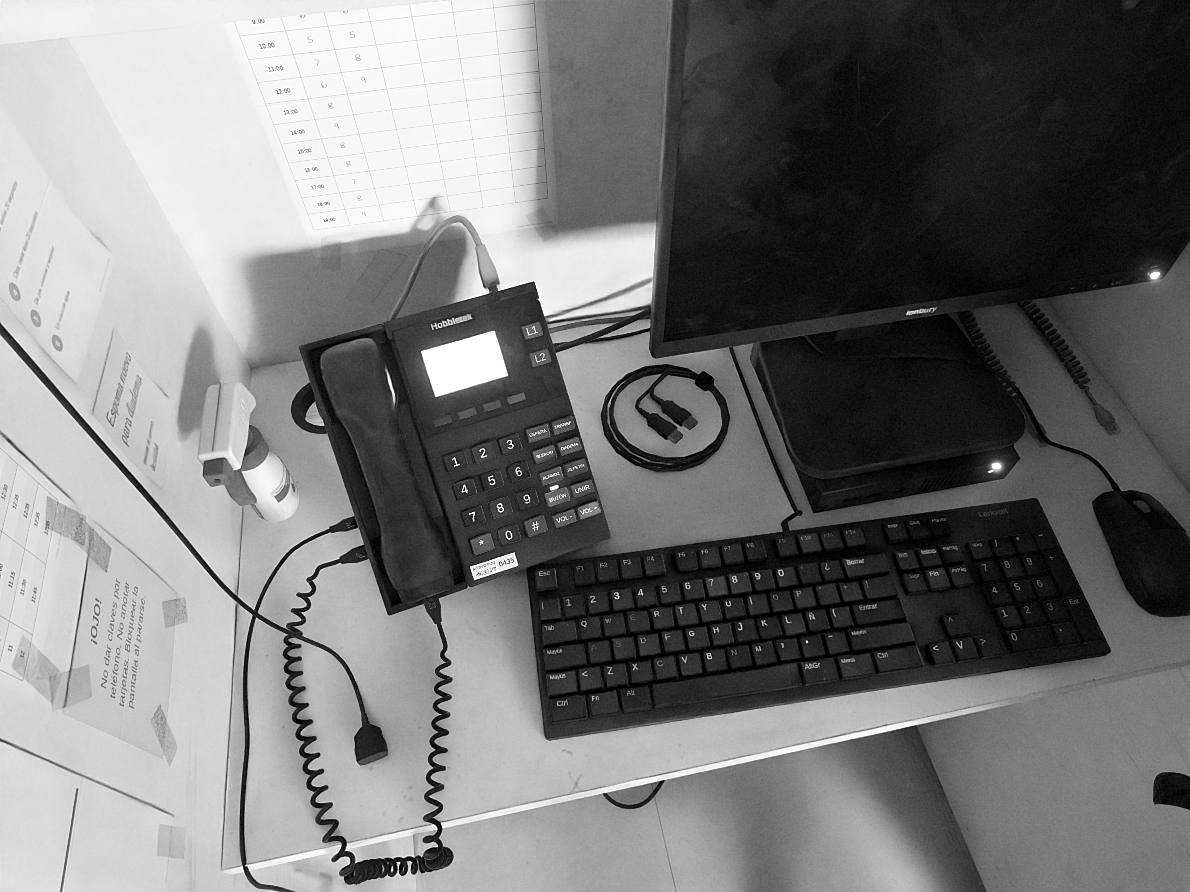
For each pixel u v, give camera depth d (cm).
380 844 99.5
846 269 57.7
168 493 55.0
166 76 54.5
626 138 65.9
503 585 65.2
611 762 57.3
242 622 63.4
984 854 115.6
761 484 70.7
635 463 71.3
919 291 61.1
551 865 119.2
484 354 61.4
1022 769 102.6
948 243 57.8
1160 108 52.1
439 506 61.5
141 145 58.1
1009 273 61.6
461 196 67.1
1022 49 46.7
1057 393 76.6
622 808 123.7
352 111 59.1
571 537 63.5
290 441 73.4
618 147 66.4
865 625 61.7
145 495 43.0
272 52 54.5
